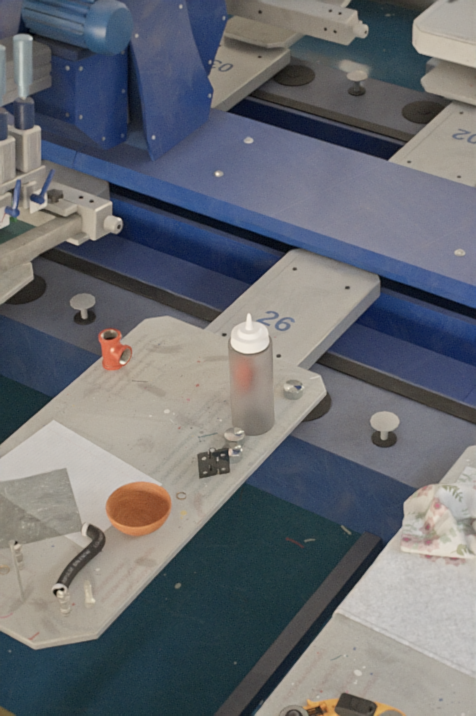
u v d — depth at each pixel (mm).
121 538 2626
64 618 2484
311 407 2894
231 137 3678
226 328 3142
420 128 3880
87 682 3458
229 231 3632
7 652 3539
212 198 3463
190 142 3667
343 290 3232
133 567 2570
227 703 2654
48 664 3505
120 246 3688
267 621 3581
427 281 3193
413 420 2970
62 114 3400
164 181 3529
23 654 3533
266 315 3172
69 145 3681
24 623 2479
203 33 3714
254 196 3459
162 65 3534
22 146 2970
